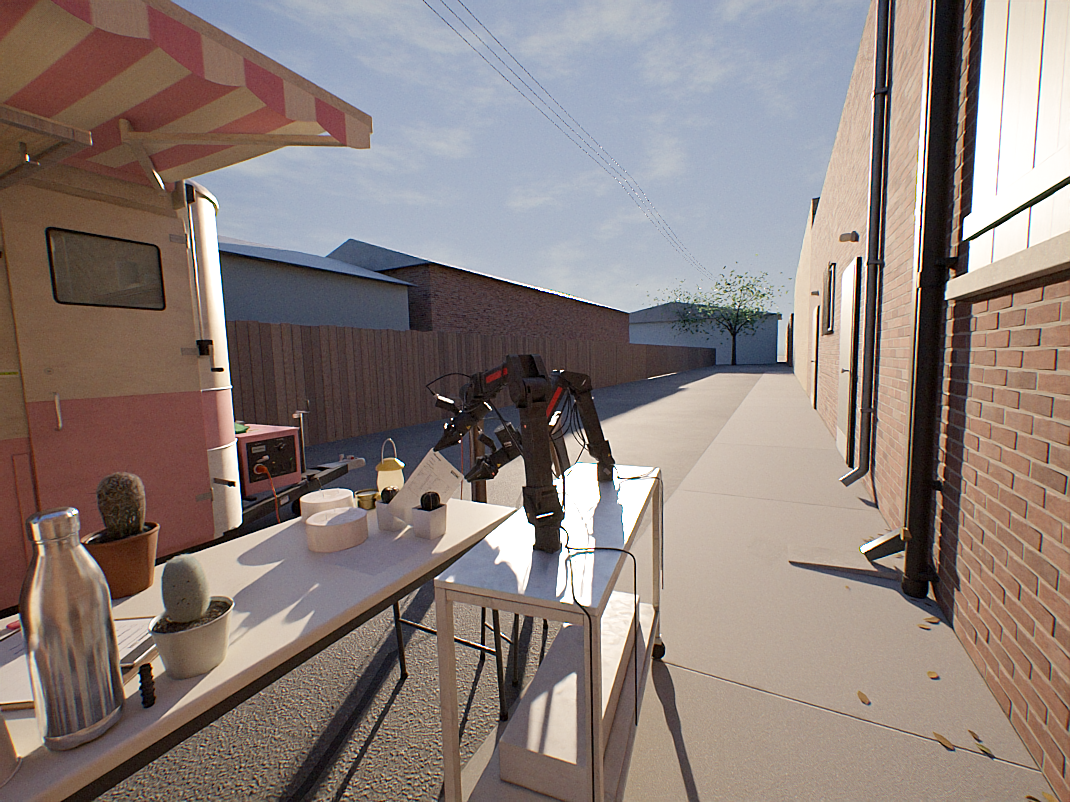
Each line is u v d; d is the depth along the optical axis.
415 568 1.049
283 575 1.030
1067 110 1.219
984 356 1.712
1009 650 1.482
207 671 0.710
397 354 8.117
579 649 1.392
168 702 0.648
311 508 1.344
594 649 0.803
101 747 0.574
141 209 2.116
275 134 1.496
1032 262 1.286
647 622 1.695
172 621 0.702
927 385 2.109
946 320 2.124
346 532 1.160
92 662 0.574
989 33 1.707
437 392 9.088
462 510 1.443
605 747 1.150
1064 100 1.233
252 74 1.171
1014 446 1.481
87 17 0.893
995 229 1.621
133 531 0.964
